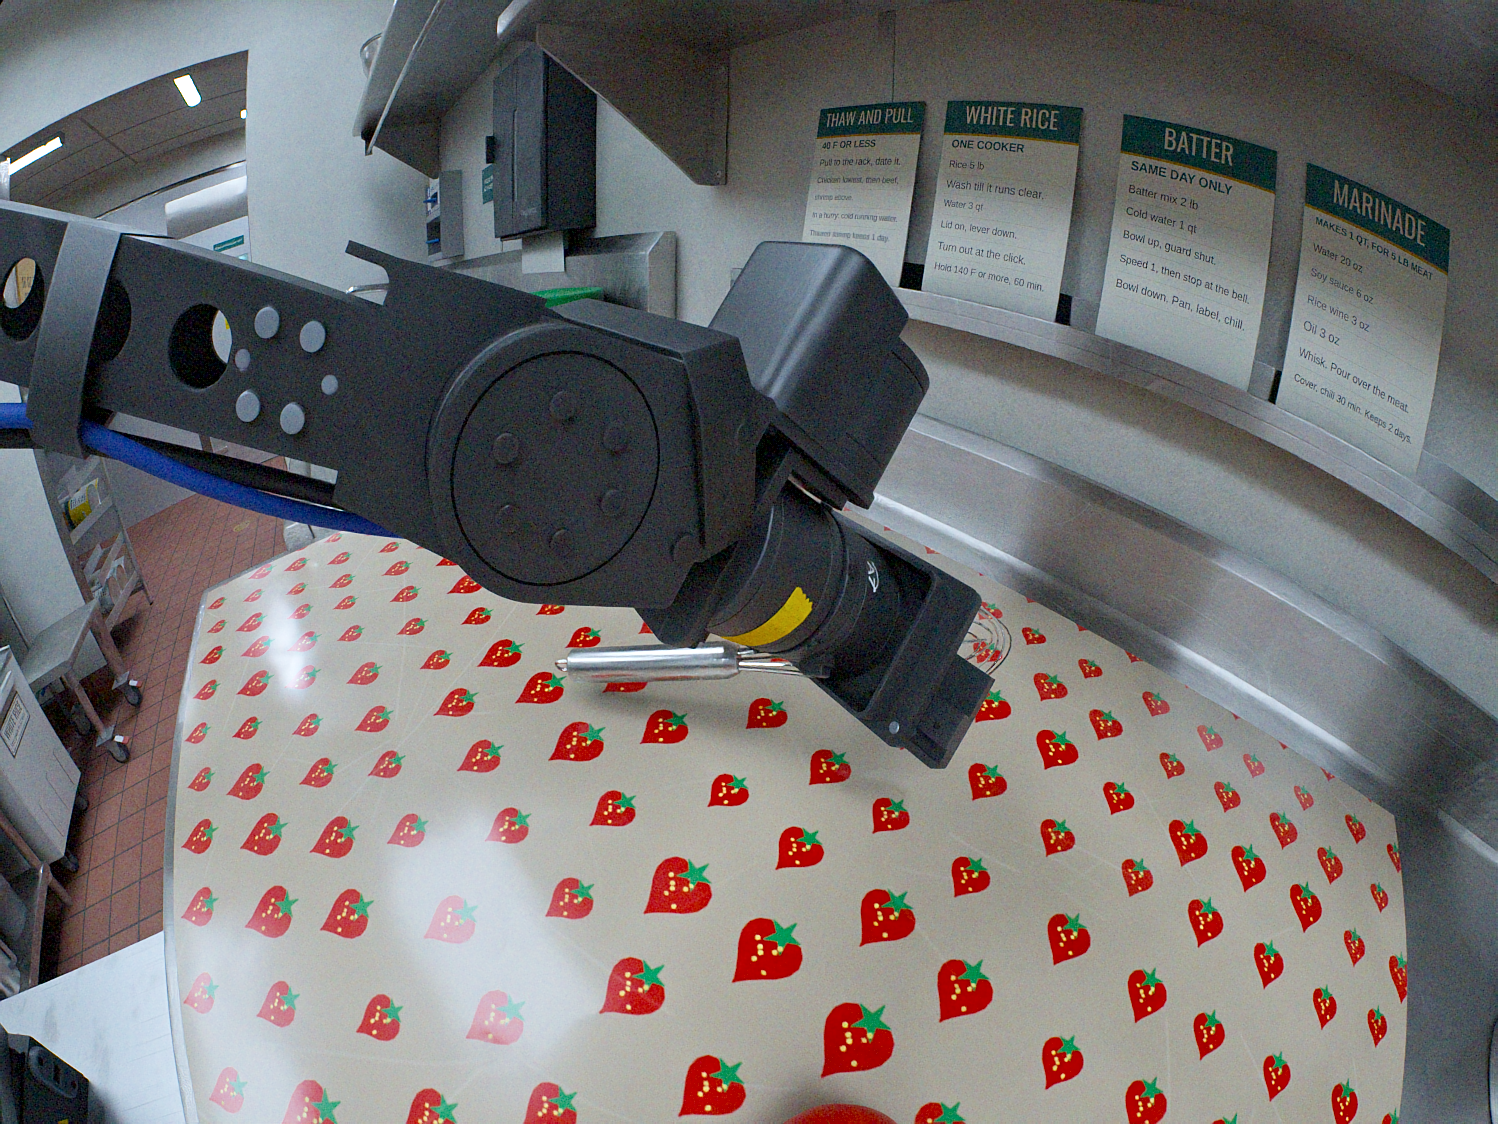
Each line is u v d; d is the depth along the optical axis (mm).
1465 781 158
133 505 2500
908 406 174
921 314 471
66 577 927
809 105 510
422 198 1683
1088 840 258
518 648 384
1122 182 316
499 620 410
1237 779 275
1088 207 356
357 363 87
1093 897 228
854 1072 171
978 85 374
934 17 365
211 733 266
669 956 214
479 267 1267
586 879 243
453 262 1617
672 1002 196
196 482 75
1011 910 229
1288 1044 124
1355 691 258
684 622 168
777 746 323
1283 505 307
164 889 162
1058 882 239
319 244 1450
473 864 240
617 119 752
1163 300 322
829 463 165
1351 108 139
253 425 77
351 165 1400
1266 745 296
